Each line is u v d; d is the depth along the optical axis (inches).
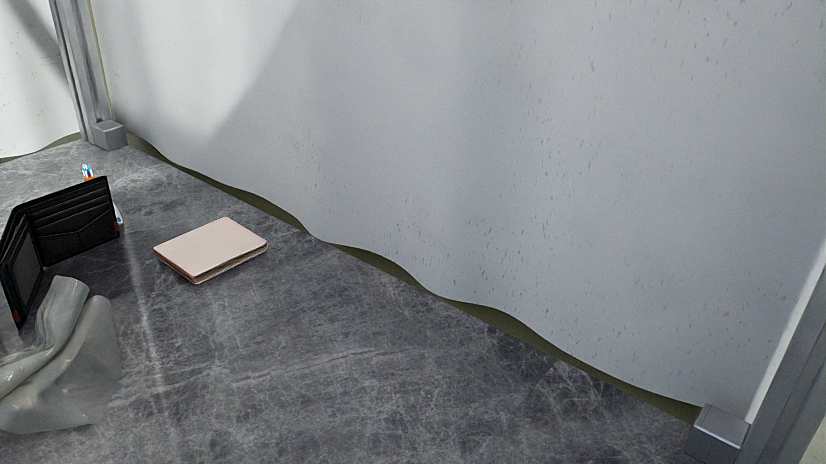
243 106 34.91
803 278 20.71
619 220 23.00
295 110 31.42
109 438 22.39
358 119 29.57
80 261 31.20
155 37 36.25
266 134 34.55
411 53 25.99
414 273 30.98
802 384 19.40
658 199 21.86
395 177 29.69
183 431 22.78
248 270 31.12
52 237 30.30
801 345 18.60
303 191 33.40
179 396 24.15
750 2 18.05
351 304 29.21
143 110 41.56
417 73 26.10
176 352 26.14
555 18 22.10
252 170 36.77
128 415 23.29
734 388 23.73
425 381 25.32
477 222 27.47
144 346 26.36
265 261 31.81
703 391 24.35
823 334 18.43
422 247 29.66
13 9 37.74
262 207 39.77
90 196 31.10
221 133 36.61
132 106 42.40
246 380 24.99
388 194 30.51
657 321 23.82
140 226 34.08
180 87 37.00
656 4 19.34
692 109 20.06
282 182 35.15
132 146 42.31
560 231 25.01
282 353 26.34
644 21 19.74
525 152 25.09
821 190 19.33
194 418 23.29
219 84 35.01
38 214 29.43
